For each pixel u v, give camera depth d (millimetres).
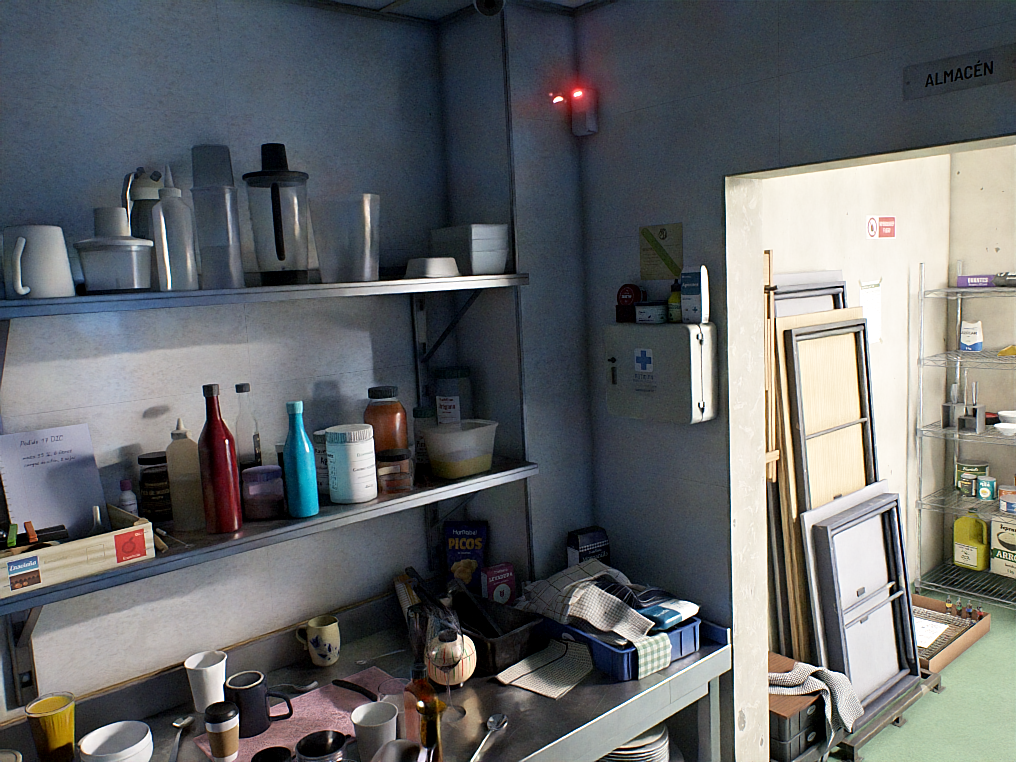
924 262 4293
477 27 2116
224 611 1959
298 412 1733
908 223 4146
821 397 3325
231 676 1763
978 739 3162
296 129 1998
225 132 1887
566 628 2024
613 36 2104
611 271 2207
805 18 1716
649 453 2185
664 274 2073
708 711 2043
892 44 1592
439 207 2285
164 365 1832
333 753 1506
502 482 2063
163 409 1837
